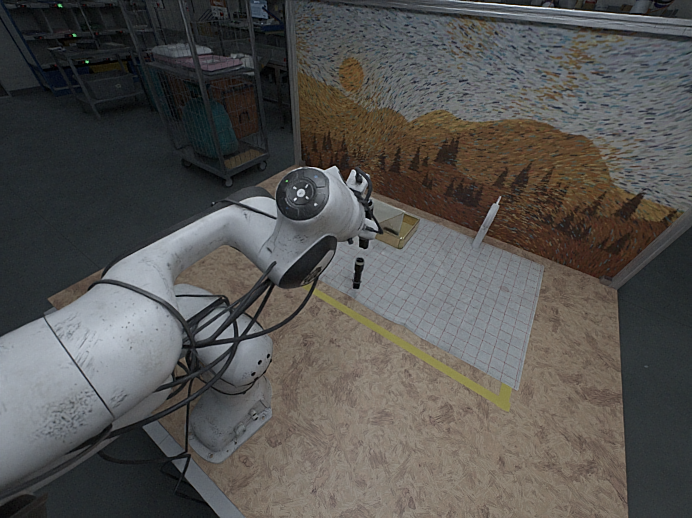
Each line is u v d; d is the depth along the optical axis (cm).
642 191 92.3
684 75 74.8
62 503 111.7
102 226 231.1
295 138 161.2
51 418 20.1
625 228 100.3
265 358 48.0
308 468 65.7
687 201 87.7
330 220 36.4
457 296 104.3
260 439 69.4
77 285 100.0
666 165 85.9
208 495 61.8
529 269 116.3
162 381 27.3
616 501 64.0
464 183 123.6
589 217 104.5
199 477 63.9
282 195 34.8
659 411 147.2
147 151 329.3
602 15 75.1
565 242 113.9
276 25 521.7
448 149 119.4
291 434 70.5
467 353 88.2
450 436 71.8
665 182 88.1
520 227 120.6
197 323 46.9
